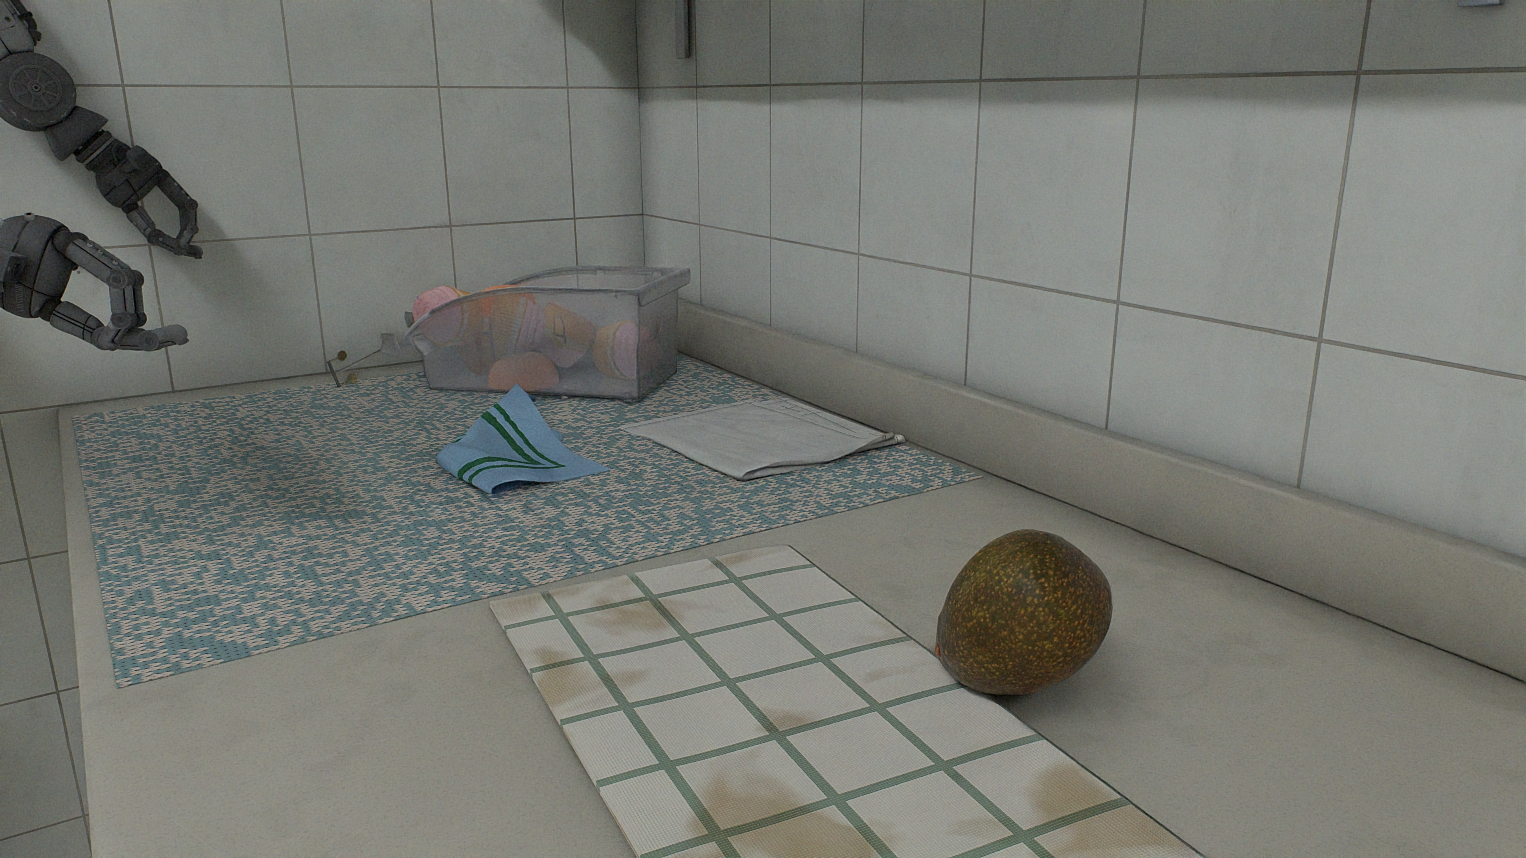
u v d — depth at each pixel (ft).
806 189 3.489
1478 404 1.902
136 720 1.741
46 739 3.754
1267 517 2.202
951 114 2.883
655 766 1.598
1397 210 1.964
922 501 2.683
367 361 4.028
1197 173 2.294
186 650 1.957
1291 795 1.549
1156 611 2.105
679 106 4.092
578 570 2.286
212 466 2.940
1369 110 1.978
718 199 3.960
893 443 3.102
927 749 1.645
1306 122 2.080
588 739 1.666
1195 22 2.243
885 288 3.232
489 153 4.084
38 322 3.450
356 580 2.241
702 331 4.068
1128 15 2.375
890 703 1.770
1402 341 1.994
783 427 3.230
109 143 3.213
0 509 3.518
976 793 1.541
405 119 3.894
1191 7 2.245
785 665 1.890
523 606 2.105
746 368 3.841
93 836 1.472
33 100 3.044
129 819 1.502
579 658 1.908
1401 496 2.040
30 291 1.989
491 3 3.957
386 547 2.406
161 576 2.261
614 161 4.358
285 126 3.693
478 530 2.500
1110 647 1.968
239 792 1.560
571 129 4.231
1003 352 2.861
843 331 3.443
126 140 3.459
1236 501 2.257
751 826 1.470
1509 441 1.869
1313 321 2.131
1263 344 2.229
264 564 2.319
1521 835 1.464
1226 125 2.221
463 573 2.273
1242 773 1.600
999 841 1.441
